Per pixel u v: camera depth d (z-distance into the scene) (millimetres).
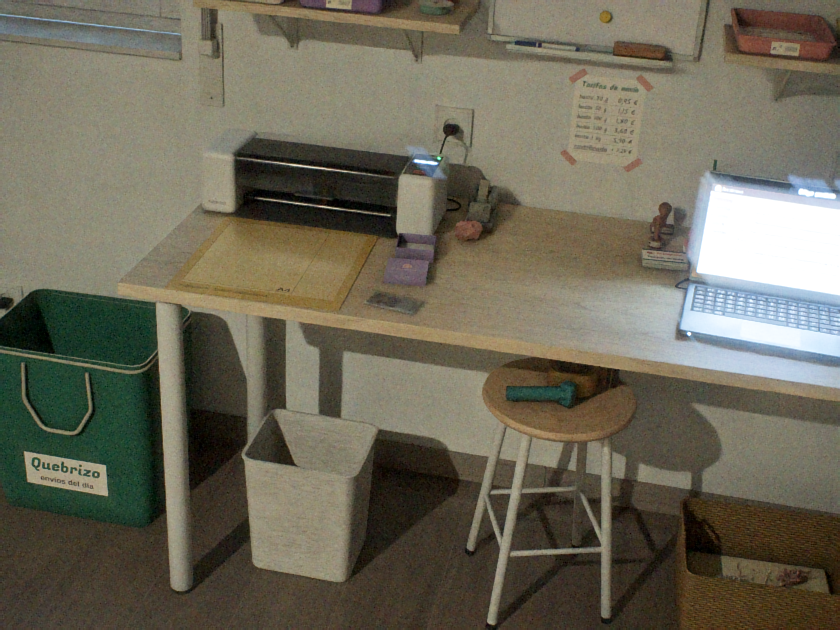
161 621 2500
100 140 2825
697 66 2462
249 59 2658
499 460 2975
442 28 2284
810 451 2796
